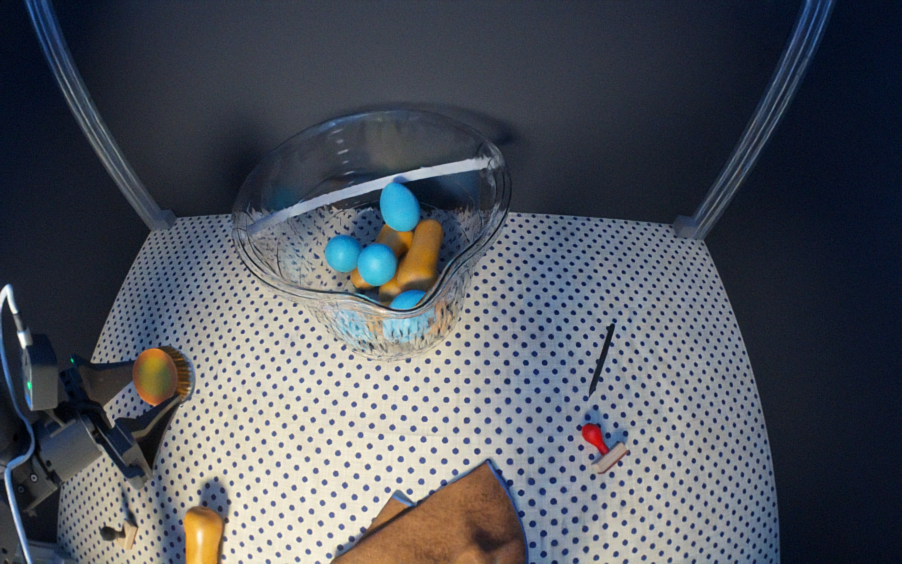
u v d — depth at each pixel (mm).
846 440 252
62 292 409
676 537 357
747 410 456
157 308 558
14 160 251
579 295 589
